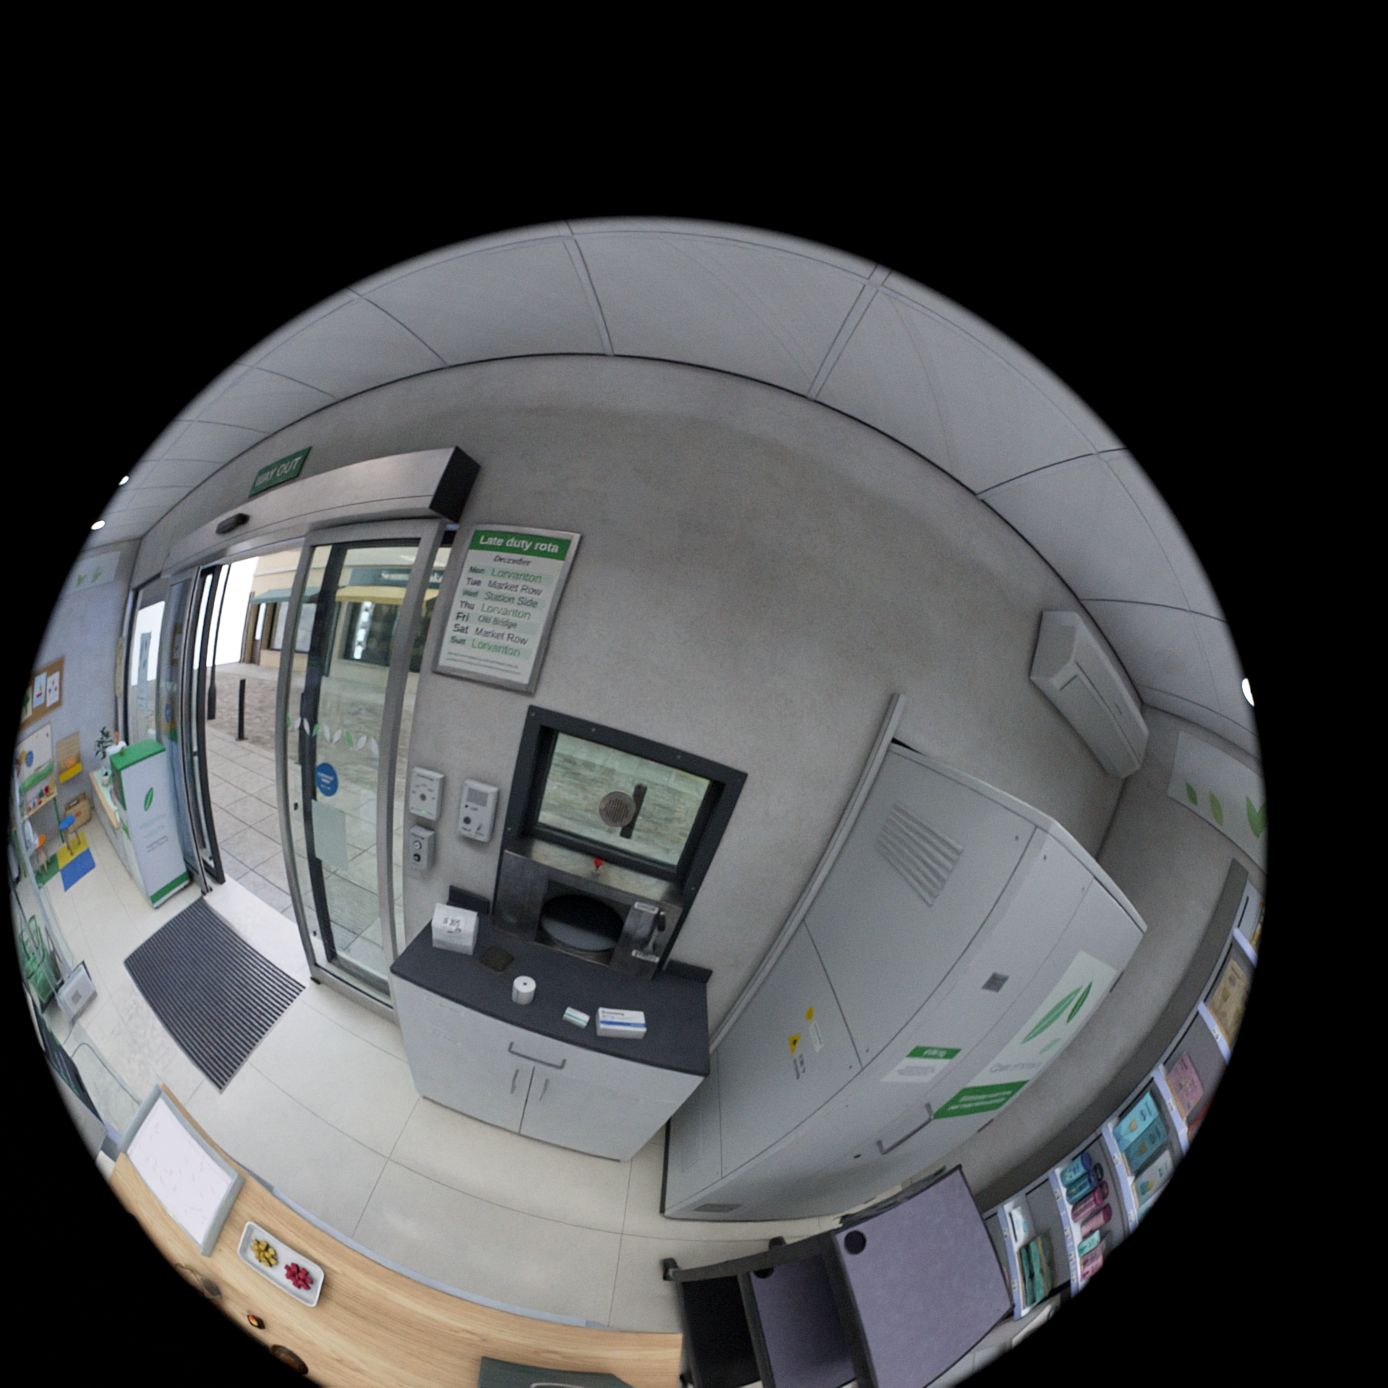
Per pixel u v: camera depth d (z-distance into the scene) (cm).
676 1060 100.6
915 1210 48.1
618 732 103.3
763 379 50.7
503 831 118.4
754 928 124.4
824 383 42.9
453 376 51.9
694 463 70.3
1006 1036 55.7
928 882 65.8
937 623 79.3
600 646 94.8
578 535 81.2
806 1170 82.4
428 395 55.4
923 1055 57.6
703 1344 49.9
